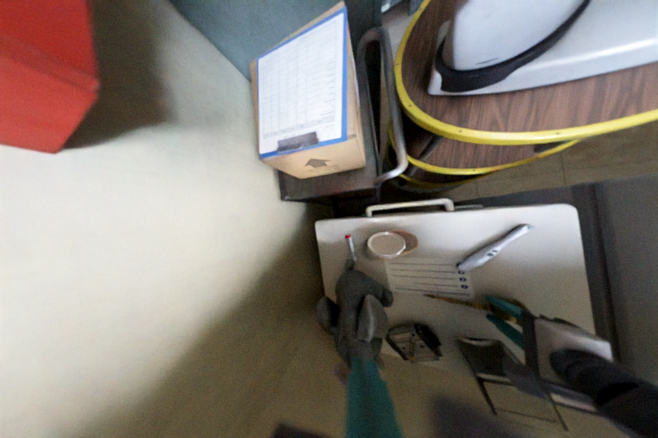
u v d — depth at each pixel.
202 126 0.328
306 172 0.438
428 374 0.421
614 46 0.185
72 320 0.167
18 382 0.140
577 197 0.325
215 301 0.305
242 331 0.350
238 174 0.399
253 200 0.435
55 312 0.159
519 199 0.460
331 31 0.250
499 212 0.310
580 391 0.144
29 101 0.102
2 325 0.137
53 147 0.155
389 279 0.404
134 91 0.237
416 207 1.084
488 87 0.252
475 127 0.275
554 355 0.173
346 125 0.249
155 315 0.226
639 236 0.255
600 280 0.309
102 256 0.190
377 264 0.415
